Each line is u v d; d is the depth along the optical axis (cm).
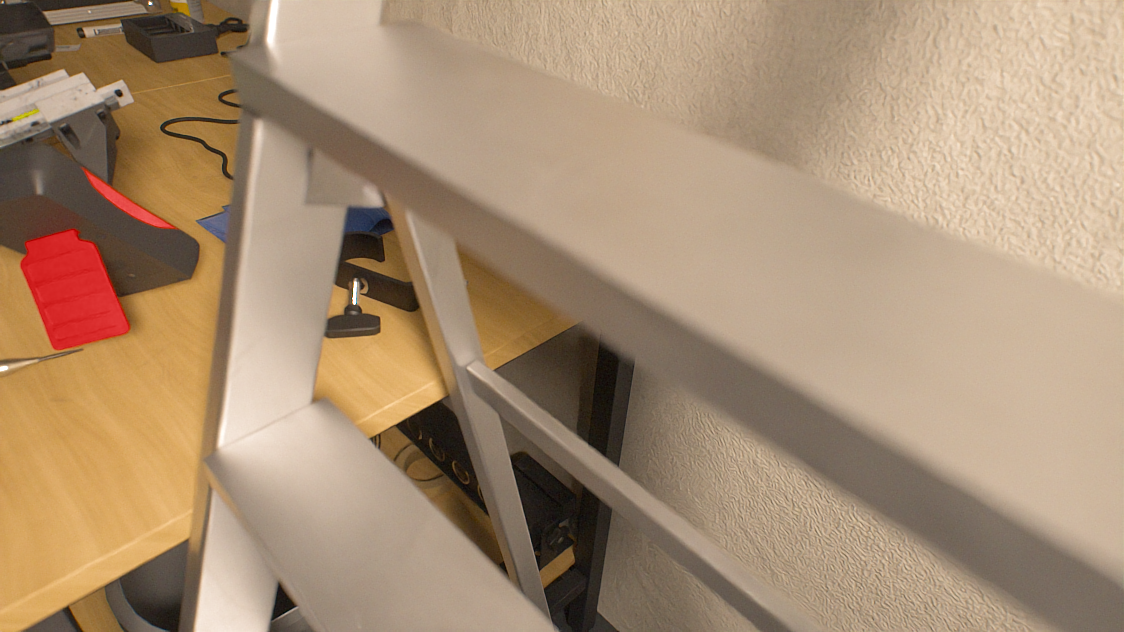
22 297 65.9
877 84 58.8
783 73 64.2
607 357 88.4
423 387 59.2
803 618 36.3
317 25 34.7
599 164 24.9
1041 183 53.1
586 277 20.1
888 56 57.3
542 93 30.2
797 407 16.4
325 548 37.4
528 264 21.9
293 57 32.1
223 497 41.4
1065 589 13.5
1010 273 20.5
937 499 14.7
